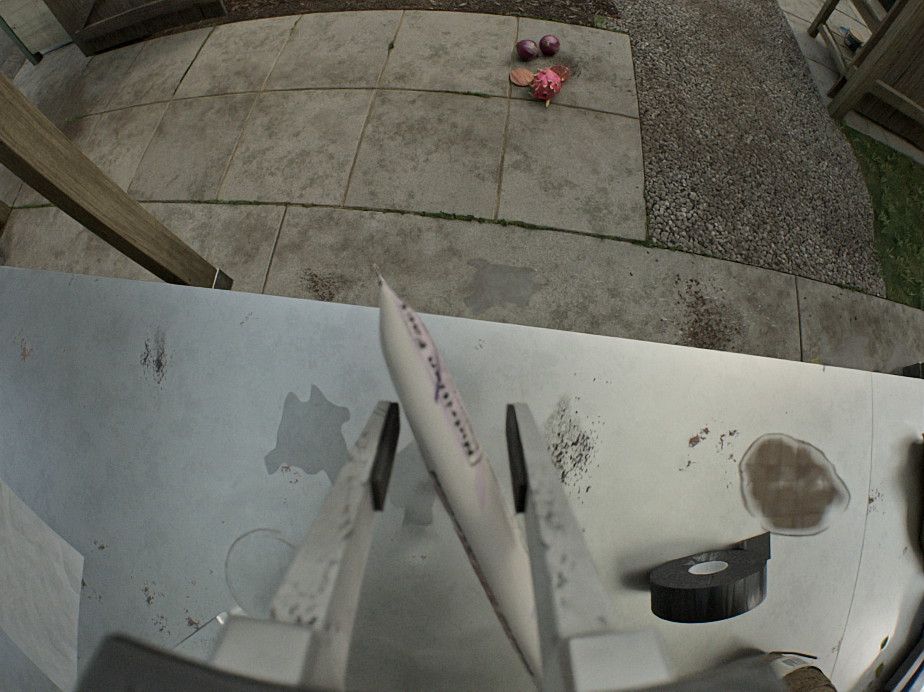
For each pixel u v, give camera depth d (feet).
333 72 5.011
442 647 0.945
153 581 0.975
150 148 4.849
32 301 1.205
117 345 1.154
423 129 4.723
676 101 4.836
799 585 0.934
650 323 4.120
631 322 4.126
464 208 4.455
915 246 4.344
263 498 1.044
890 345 3.986
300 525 1.028
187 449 1.076
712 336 4.074
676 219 4.403
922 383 1.064
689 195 4.479
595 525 1.017
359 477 0.282
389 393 1.110
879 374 1.082
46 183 1.855
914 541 0.919
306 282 4.285
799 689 0.633
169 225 4.518
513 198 4.472
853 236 4.363
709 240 4.339
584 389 1.103
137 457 1.068
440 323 1.152
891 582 0.892
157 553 0.998
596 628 0.169
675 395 1.092
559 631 0.169
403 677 0.922
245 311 1.171
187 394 1.114
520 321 4.147
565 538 0.229
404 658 0.937
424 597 0.980
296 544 1.015
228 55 5.238
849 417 1.053
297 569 0.201
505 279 4.252
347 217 4.455
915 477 0.981
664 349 1.124
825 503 0.990
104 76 5.402
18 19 4.475
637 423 1.078
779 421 1.063
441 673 0.925
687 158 4.607
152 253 2.997
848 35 4.627
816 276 4.226
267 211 4.507
